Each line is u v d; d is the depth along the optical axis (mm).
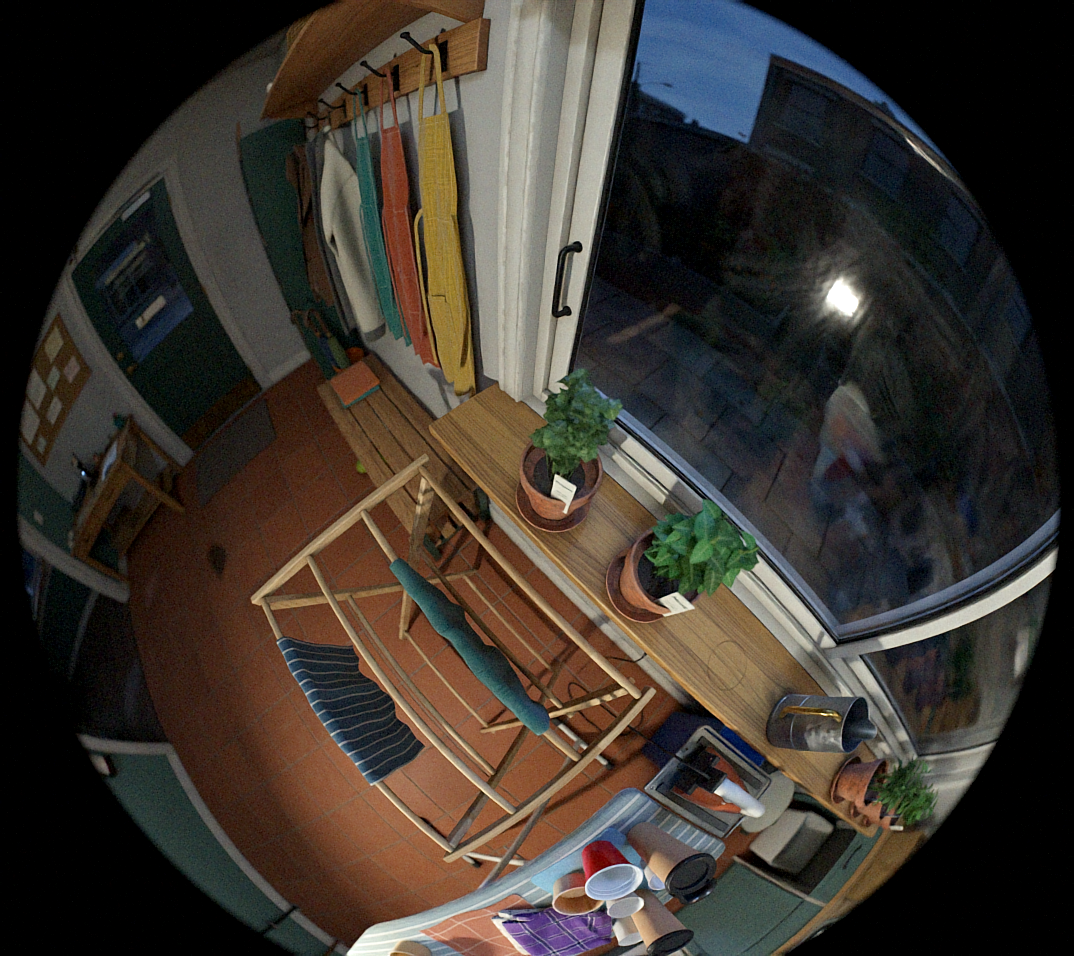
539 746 1093
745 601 518
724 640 482
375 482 1126
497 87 187
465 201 399
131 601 906
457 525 1401
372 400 1314
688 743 444
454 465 1185
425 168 327
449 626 485
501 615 1262
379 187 508
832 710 252
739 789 293
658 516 591
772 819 511
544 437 358
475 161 319
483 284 529
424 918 181
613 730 416
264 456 1631
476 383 821
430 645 1269
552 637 1334
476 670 456
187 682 852
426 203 387
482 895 250
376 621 1288
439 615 491
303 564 516
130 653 705
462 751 1054
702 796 339
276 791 725
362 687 556
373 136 368
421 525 718
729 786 303
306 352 2015
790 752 359
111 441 718
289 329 1765
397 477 599
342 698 472
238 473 1553
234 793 595
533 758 1063
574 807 945
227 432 1686
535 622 1361
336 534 548
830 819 567
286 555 1367
